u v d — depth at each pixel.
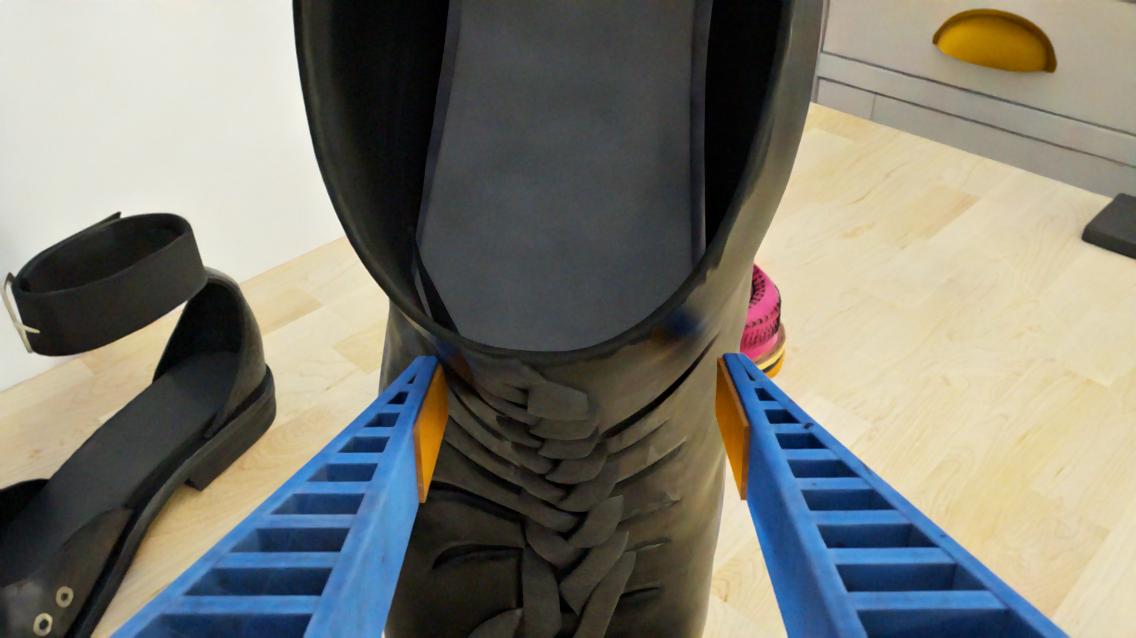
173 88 0.498
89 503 0.400
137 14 0.469
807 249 0.593
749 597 0.380
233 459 0.447
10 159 0.454
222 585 0.108
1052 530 0.403
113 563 0.389
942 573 0.106
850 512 0.116
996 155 0.799
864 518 0.115
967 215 0.622
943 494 0.422
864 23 0.830
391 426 0.148
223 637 0.100
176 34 0.487
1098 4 0.691
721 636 0.365
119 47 0.469
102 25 0.459
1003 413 0.464
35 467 0.451
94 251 0.408
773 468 0.127
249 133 0.540
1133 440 0.446
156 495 0.407
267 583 0.107
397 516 0.130
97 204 0.494
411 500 0.141
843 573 0.106
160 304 0.380
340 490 0.124
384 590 0.121
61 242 0.397
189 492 0.435
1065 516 0.409
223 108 0.523
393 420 0.148
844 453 0.131
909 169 0.677
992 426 0.457
